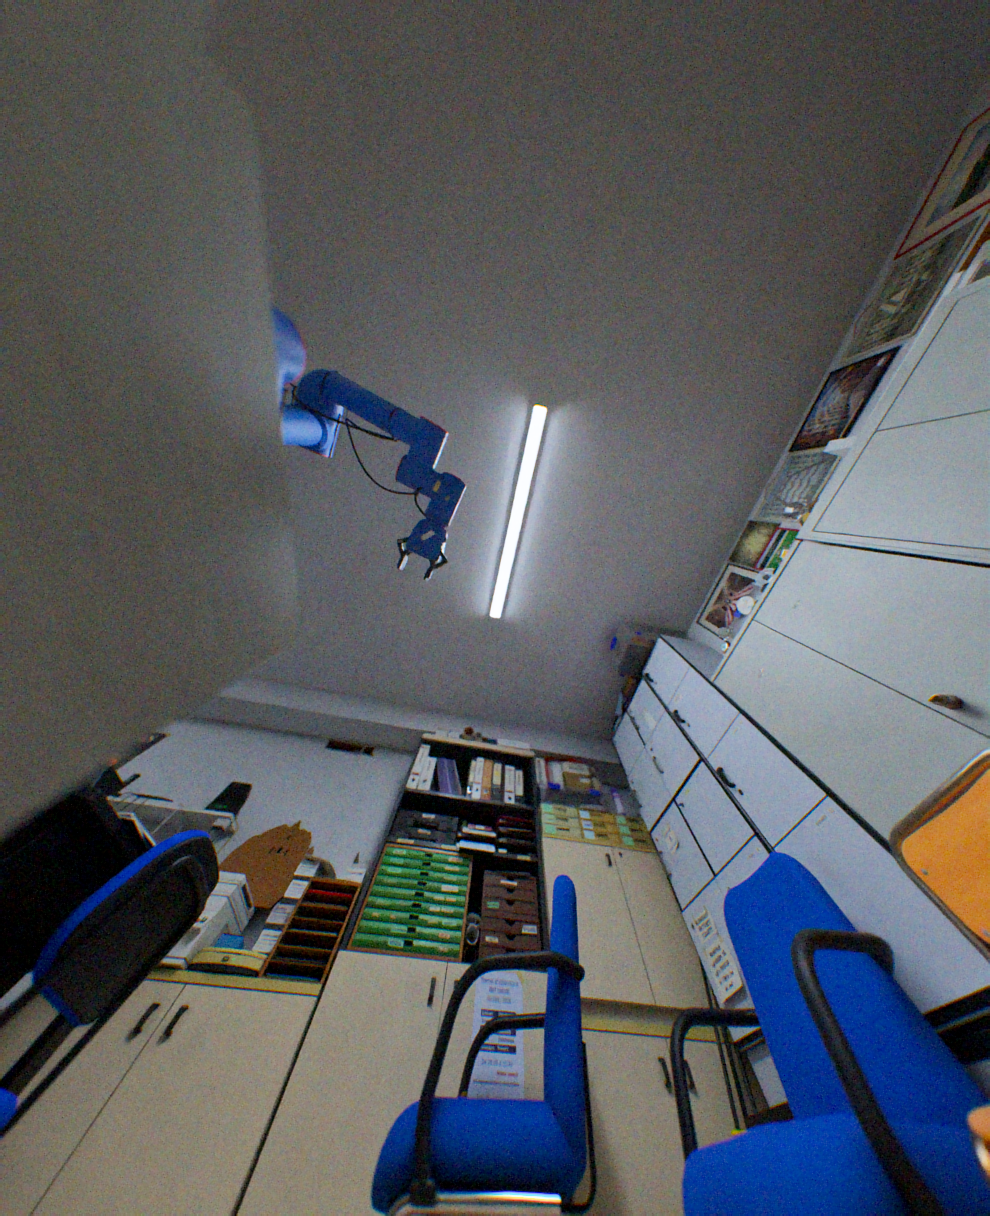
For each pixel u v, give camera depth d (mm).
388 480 1862
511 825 1786
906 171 1310
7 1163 727
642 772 1874
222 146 235
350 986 1083
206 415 265
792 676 1099
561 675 2459
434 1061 657
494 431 1744
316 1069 923
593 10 1154
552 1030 729
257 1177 771
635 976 1269
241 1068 899
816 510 1137
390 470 1838
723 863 1223
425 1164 558
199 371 252
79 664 215
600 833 1825
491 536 1996
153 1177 746
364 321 1547
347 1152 822
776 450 1763
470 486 1869
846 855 856
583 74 1216
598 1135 923
